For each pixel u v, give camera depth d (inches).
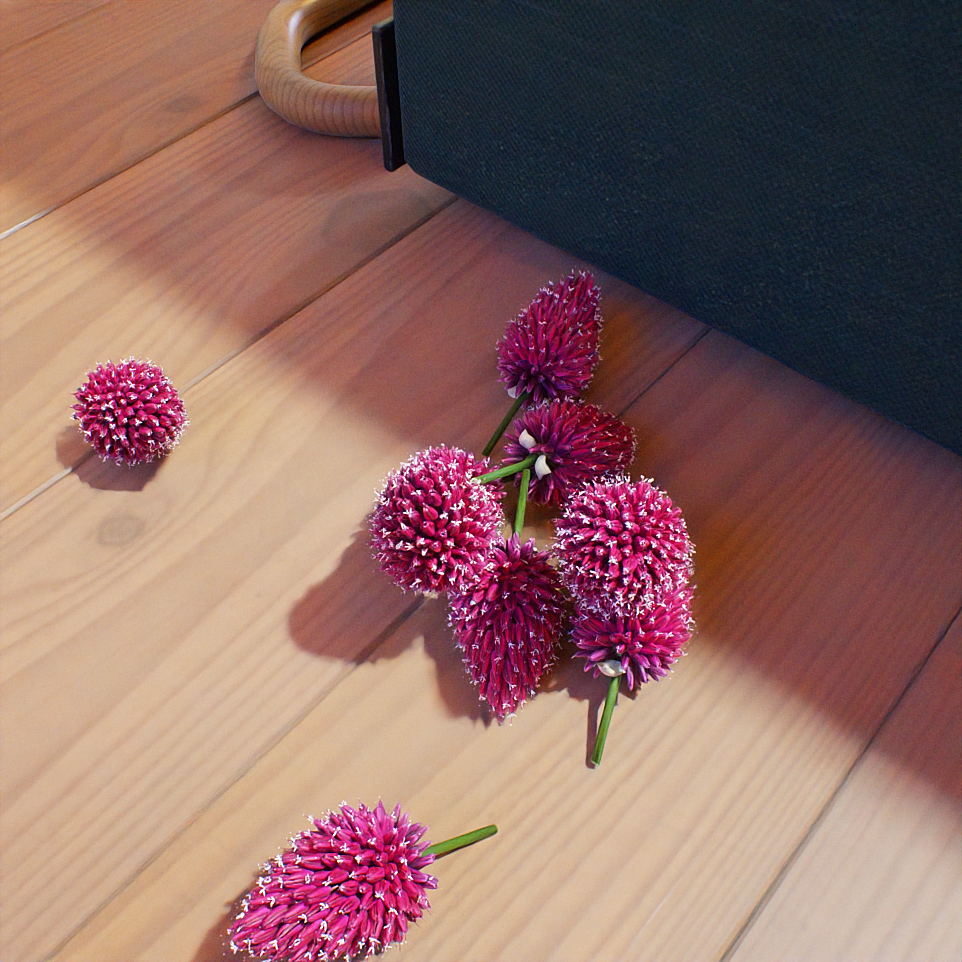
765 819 12.29
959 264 12.88
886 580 14.31
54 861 12.08
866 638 13.76
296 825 12.30
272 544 14.81
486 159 17.35
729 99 13.65
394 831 10.79
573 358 15.52
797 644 13.71
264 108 21.70
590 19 14.35
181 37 23.50
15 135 21.18
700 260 15.58
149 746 12.93
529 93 15.87
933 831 12.17
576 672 13.50
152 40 23.43
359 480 15.51
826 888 11.78
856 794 12.46
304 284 18.27
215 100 21.89
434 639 13.82
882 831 12.18
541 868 11.97
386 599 14.22
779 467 15.57
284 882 10.40
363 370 16.95
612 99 14.90
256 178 20.20
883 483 15.36
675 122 14.42
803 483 15.40
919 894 11.73
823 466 15.60
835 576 14.36
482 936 11.52
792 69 12.82
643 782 12.59
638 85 14.47
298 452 15.86
